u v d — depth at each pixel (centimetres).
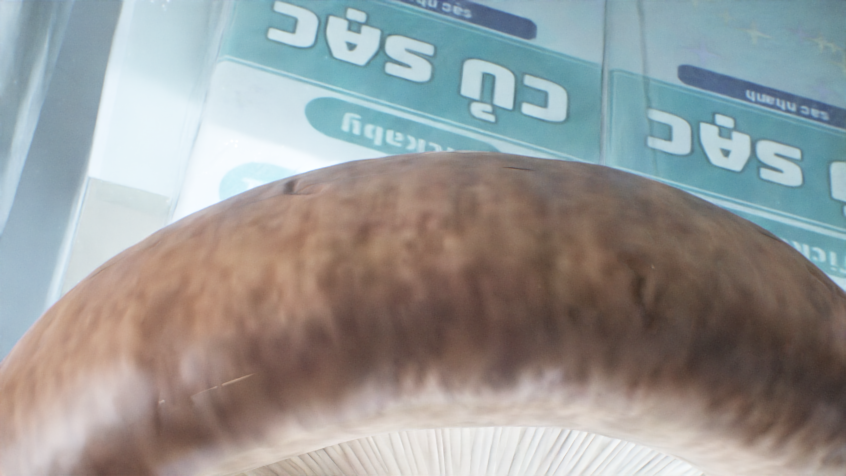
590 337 11.1
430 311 11.1
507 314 11.1
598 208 11.6
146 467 11.4
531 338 11.1
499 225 11.4
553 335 11.1
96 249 140.1
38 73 46.7
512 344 11.1
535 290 11.1
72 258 140.8
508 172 11.8
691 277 11.4
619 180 11.9
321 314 11.1
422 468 12.4
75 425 11.5
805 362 11.5
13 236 47.3
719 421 11.4
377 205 11.6
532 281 11.2
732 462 11.8
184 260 11.7
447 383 11.2
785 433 11.6
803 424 11.6
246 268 11.4
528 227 11.4
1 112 39.9
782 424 11.5
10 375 12.1
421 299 11.1
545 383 11.2
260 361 11.2
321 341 11.1
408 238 11.3
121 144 47.6
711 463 11.9
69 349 11.8
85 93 50.8
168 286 11.6
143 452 11.4
